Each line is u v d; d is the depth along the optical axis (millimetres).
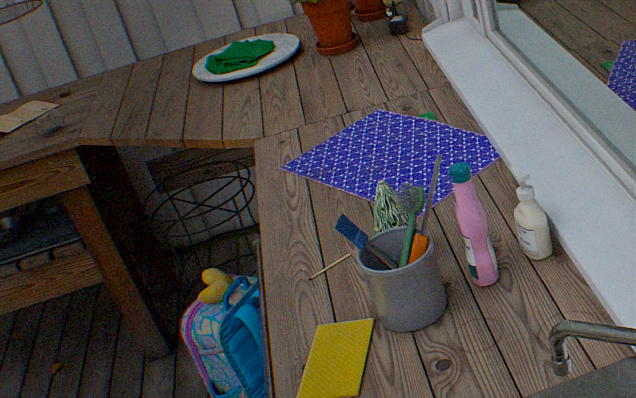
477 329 1320
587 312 1324
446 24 2404
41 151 2223
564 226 1443
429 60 2366
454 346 1291
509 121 1808
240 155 3068
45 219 2532
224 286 2303
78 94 2569
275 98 2277
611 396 1156
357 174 1814
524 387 1195
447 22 2414
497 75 2012
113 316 2989
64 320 3002
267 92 2325
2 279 2401
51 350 2845
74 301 3107
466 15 2363
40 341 2900
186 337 2277
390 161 1846
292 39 2608
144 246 2950
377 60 2423
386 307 1309
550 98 1776
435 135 1930
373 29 2677
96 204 2423
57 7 2745
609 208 1440
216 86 2430
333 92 2255
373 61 2420
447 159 1819
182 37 2959
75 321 2987
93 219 2431
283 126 2103
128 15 2862
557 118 1741
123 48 2887
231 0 2871
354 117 2091
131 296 2596
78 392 2630
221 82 2453
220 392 2384
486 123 1837
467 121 1984
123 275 2553
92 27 2808
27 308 3101
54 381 2687
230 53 2505
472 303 1379
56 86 2680
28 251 2412
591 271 1326
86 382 2668
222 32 2910
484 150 1842
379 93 2204
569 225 1441
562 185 1545
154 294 3051
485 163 1789
